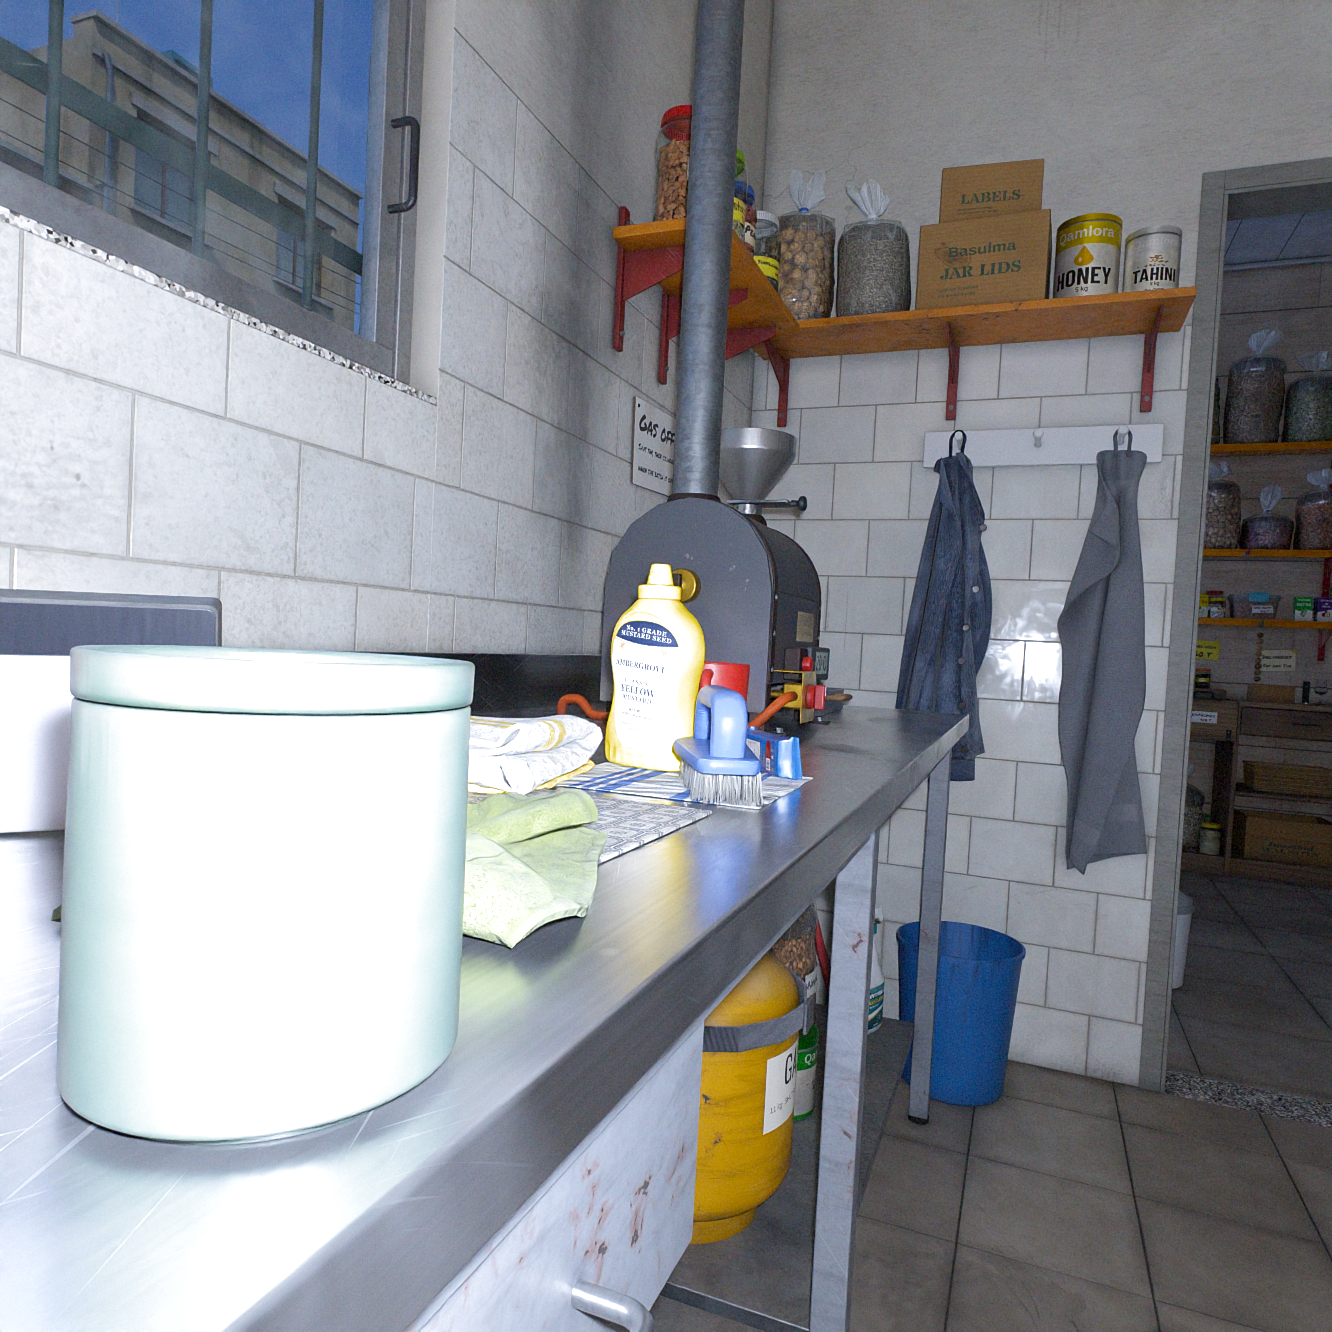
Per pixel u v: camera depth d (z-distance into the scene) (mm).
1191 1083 2195
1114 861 2175
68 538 767
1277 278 4714
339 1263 178
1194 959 3136
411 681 221
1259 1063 2328
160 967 201
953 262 2082
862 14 2380
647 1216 445
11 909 363
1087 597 2103
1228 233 4435
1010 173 2055
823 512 2431
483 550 1340
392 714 221
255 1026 203
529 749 685
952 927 2261
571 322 1538
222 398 901
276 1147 208
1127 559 2036
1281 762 4728
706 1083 1159
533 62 1383
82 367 769
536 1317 343
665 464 1946
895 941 2371
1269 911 3822
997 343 2241
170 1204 186
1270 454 4711
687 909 411
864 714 1761
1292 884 4337
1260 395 4551
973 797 2294
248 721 201
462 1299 294
